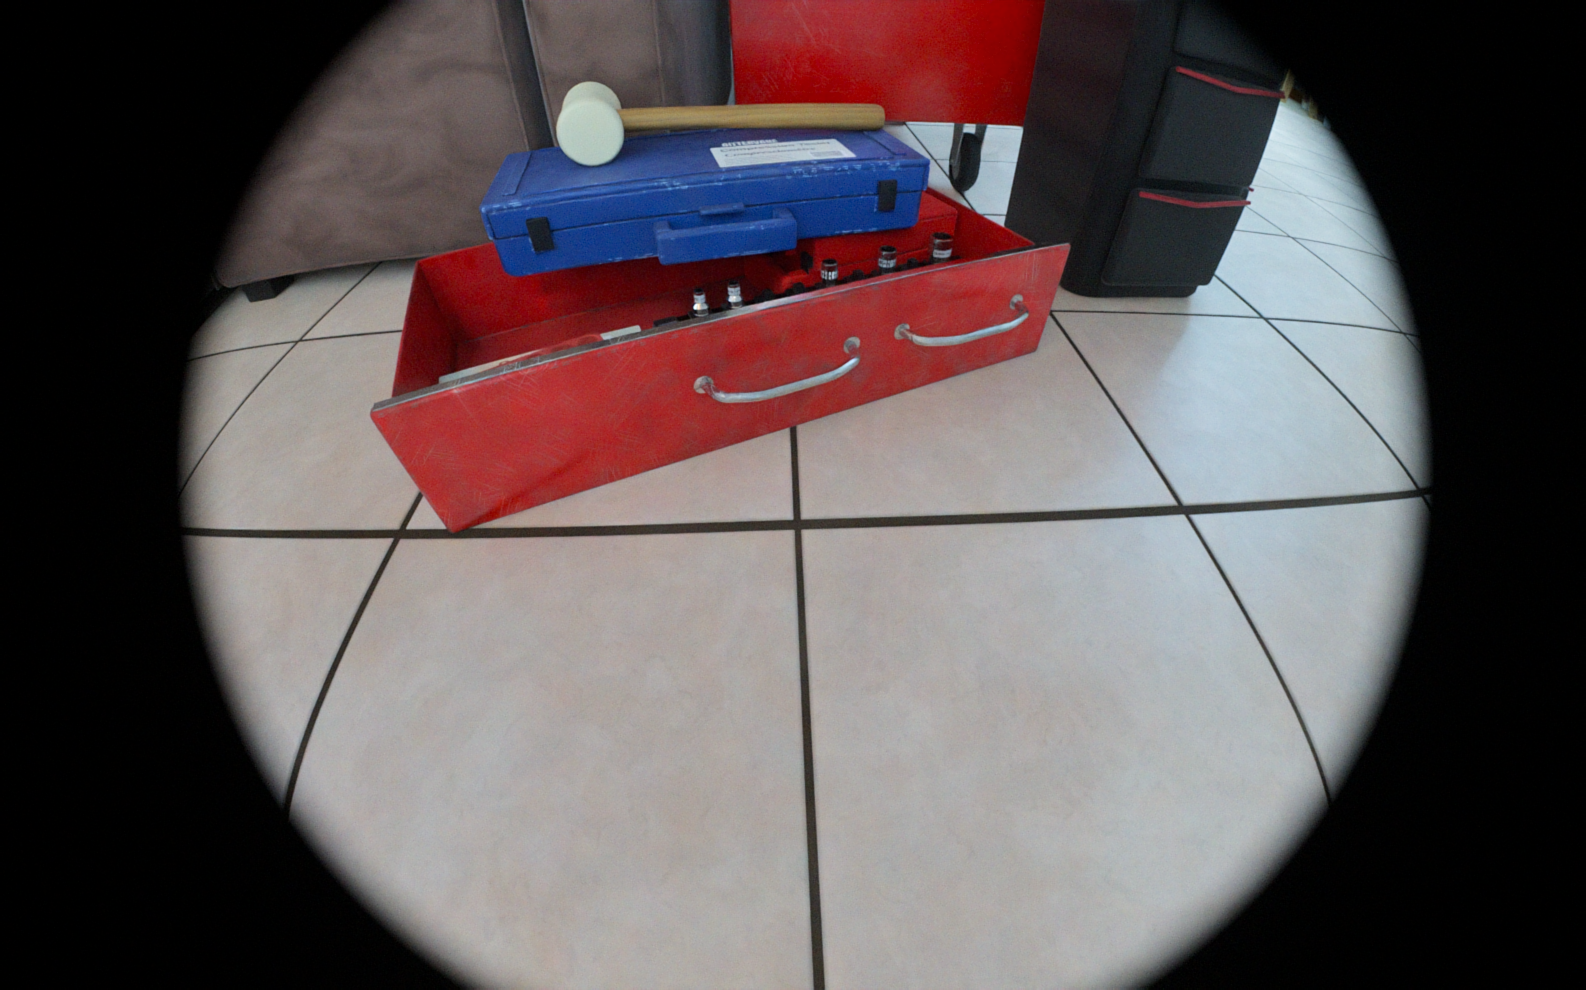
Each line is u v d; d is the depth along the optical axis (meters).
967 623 0.355
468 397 0.339
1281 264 0.790
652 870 0.255
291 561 0.381
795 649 0.342
